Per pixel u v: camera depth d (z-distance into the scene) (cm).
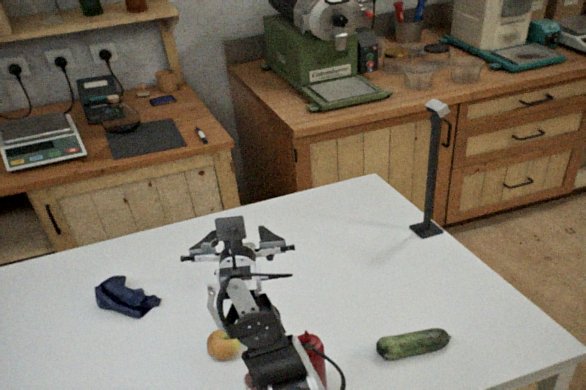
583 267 249.8
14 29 205.4
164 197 214.9
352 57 222.7
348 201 175.6
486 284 143.7
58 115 213.9
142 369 129.1
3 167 201.8
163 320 140.7
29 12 219.6
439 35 267.3
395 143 225.7
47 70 234.3
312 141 211.7
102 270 157.0
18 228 229.0
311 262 154.2
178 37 242.8
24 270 159.2
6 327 142.3
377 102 216.2
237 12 244.3
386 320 136.1
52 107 239.1
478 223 278.3
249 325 90.2
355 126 213.8
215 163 212.0
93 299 148.2
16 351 135.8
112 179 202.6
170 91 243.6
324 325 136.1
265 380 94.0
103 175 200.6
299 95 225.4
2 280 156.4
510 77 226.2
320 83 224.3
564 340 128.4
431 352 127.9
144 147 206.6
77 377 128.6
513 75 227.5
